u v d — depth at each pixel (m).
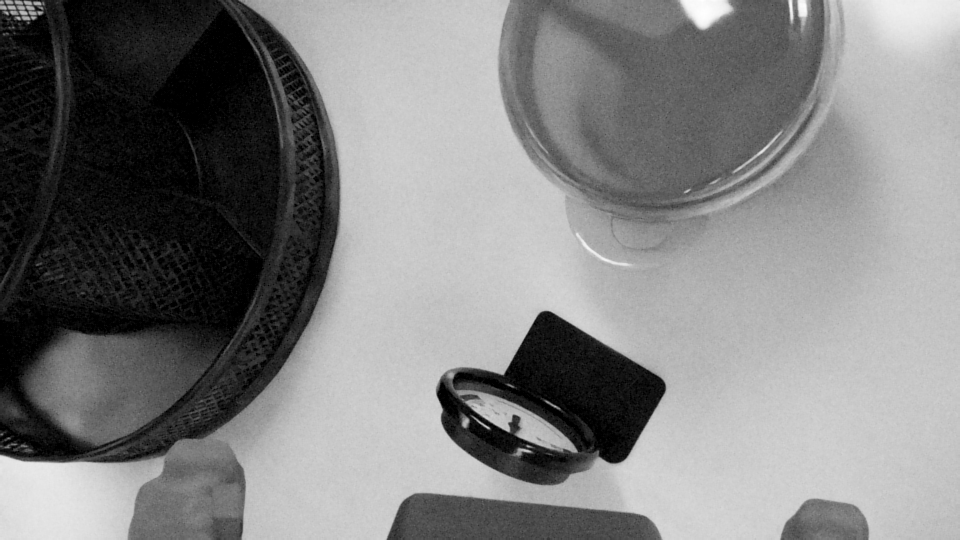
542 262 0.464
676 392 0.437
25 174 0.385
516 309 0.465
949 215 0.409
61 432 0.528
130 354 0.520
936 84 0.417
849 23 0.432
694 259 0.441
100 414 0.521
